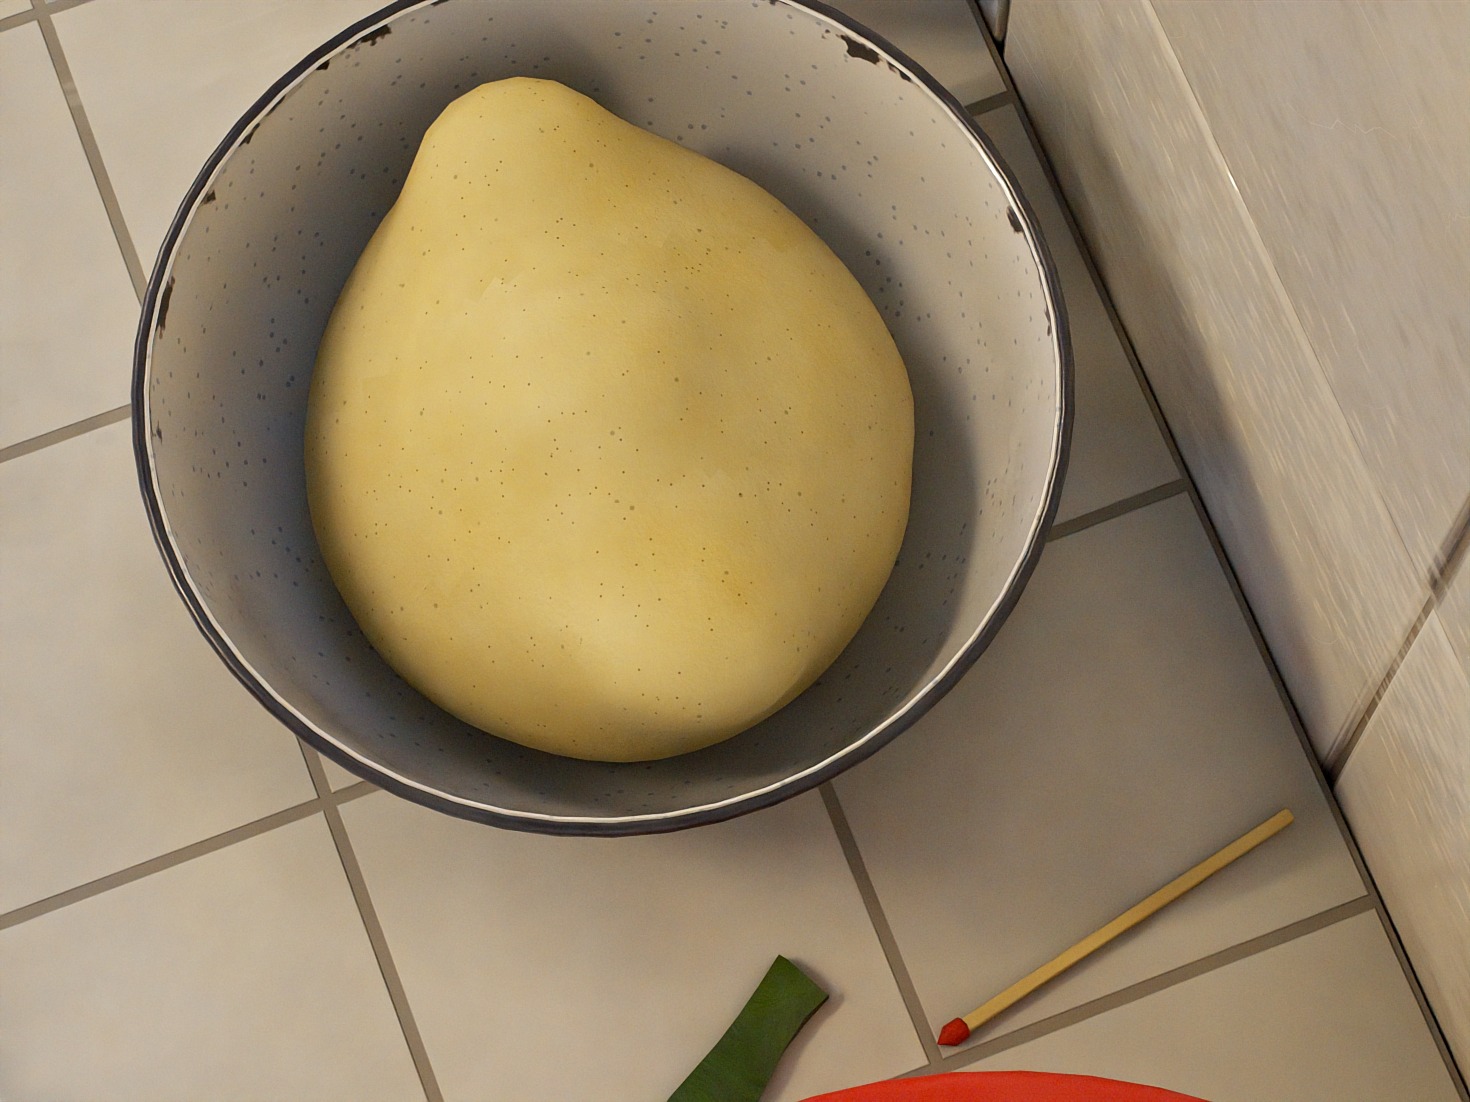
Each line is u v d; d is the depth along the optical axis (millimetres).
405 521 837
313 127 861
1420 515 735
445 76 875
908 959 867
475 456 825
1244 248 789
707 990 865
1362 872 873
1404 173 670
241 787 881
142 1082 859
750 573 811
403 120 880
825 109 876
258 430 878
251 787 881
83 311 920
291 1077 859
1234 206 785
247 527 866
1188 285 844
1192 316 851
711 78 884
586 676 814
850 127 875
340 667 865
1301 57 704
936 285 882
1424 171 659
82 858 876
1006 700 887
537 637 821
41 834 878
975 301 869
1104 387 911
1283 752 882
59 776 882
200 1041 862
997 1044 861
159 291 830
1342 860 874
